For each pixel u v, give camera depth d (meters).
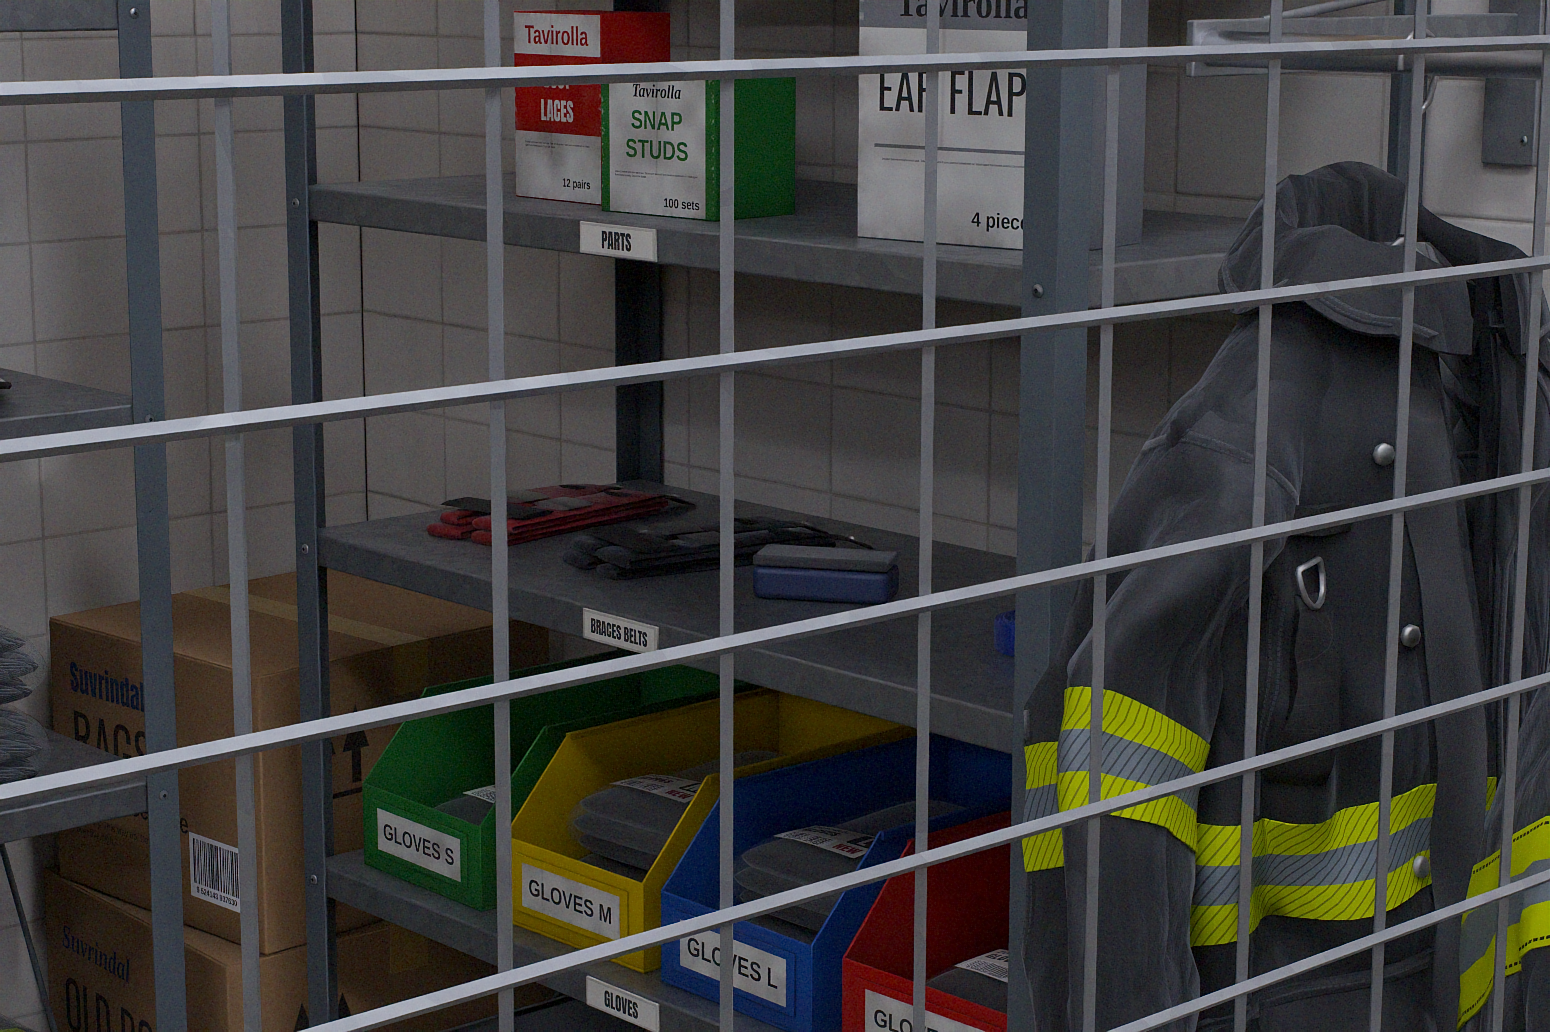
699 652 0.513
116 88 0.421
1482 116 2.386
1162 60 0.575
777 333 3.040
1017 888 2.246
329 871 2.963
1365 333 1.874
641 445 3.206
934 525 2.907
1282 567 1.868
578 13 2.639
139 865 3.201
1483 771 1.969
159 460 2.894
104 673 3.196
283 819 3.053
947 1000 2.370
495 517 0.483
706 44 3.064
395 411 0.463
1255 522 0.622
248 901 0.460
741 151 2.514
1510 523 1.996
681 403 3.166
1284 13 2.140
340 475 3.594
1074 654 1.836
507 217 2.613
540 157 2.706
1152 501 1.876
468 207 2.654
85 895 3.273
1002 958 2.505
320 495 2.933
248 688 0.454
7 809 2.845
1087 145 2.140
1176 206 2.633
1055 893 1.943
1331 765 1.892
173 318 3.404
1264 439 0.618
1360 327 1.873
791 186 2.565
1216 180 2.594
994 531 2.848
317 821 2.960
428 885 2.891
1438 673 1.938
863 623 0.541
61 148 3.276
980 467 2.850
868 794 2.781
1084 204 2.147
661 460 3.205
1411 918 1.938
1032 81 2.131
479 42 3.345
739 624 2.526
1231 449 1.847
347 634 3.180
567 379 0.485
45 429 2.809
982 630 2.508
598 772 2.854
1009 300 2.181
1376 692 1.913
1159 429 1.907
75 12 2.768
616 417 3.181
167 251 3.386
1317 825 1.913
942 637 2.482
